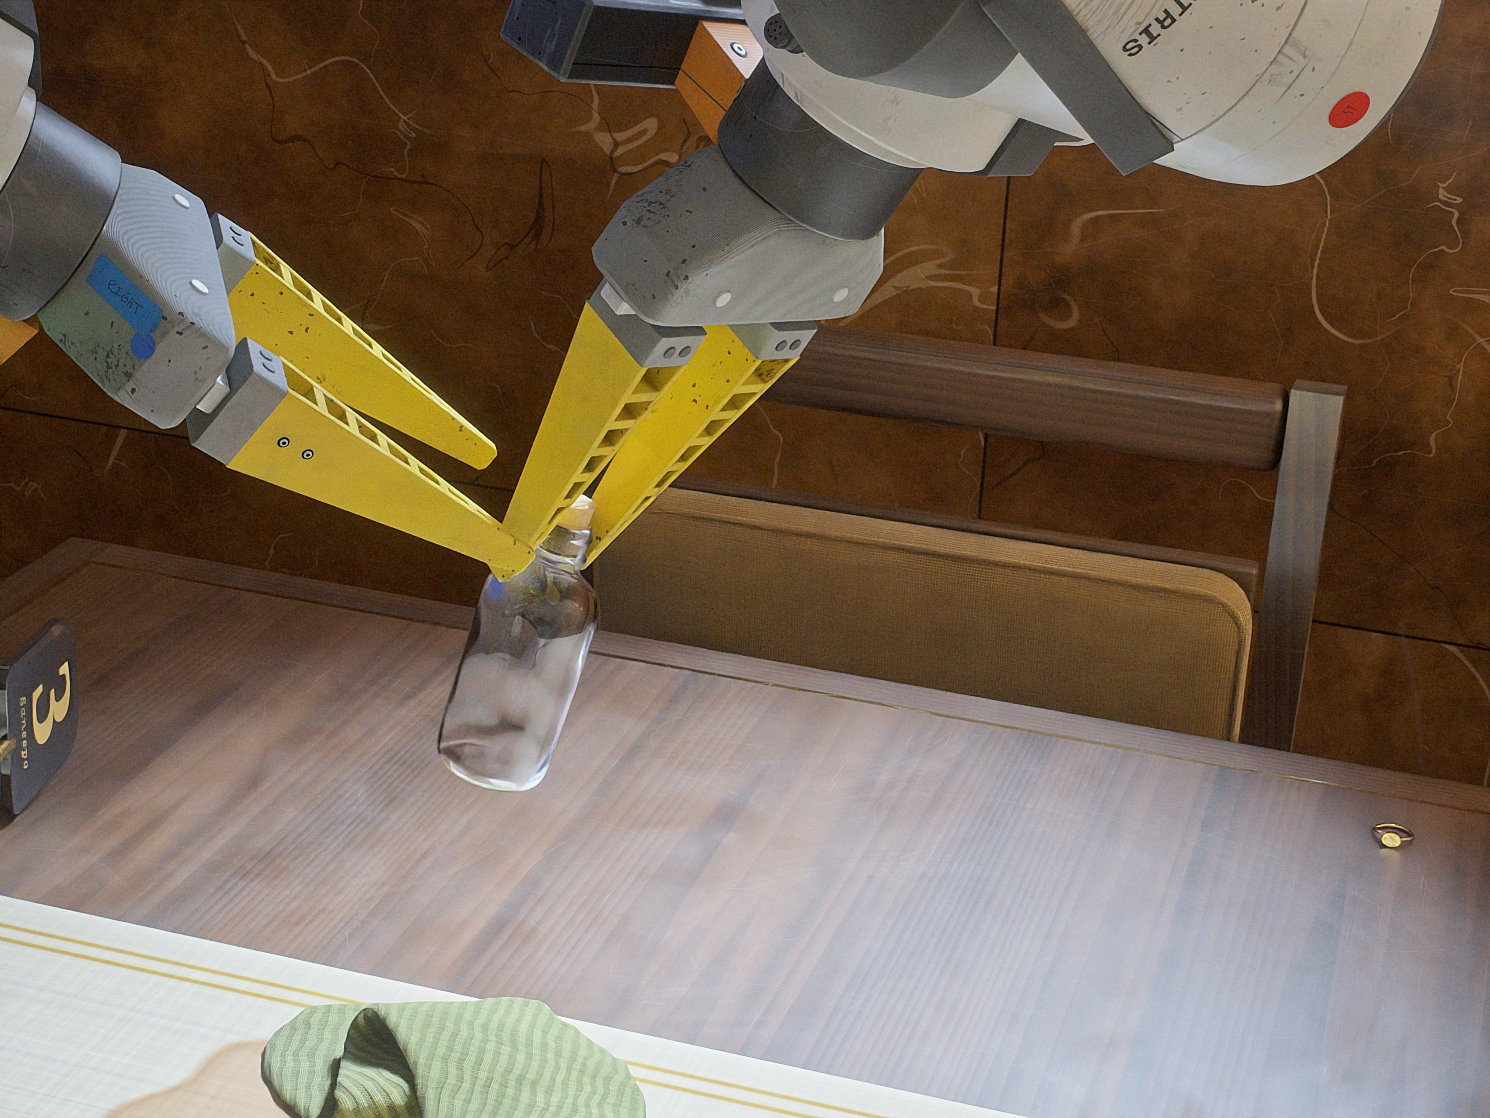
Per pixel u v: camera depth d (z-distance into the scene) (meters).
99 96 1.822
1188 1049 0.937
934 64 0.543
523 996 0.950
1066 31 0.537
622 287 0.717
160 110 1.810
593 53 0.711
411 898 1.013
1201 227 1.604
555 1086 0.880
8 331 0.711
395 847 1.051
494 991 0.953
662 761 1.134
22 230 0.678
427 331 1.808
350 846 1.050
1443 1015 0.966
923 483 1.729
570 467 0.769
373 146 1.767
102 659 1.207
